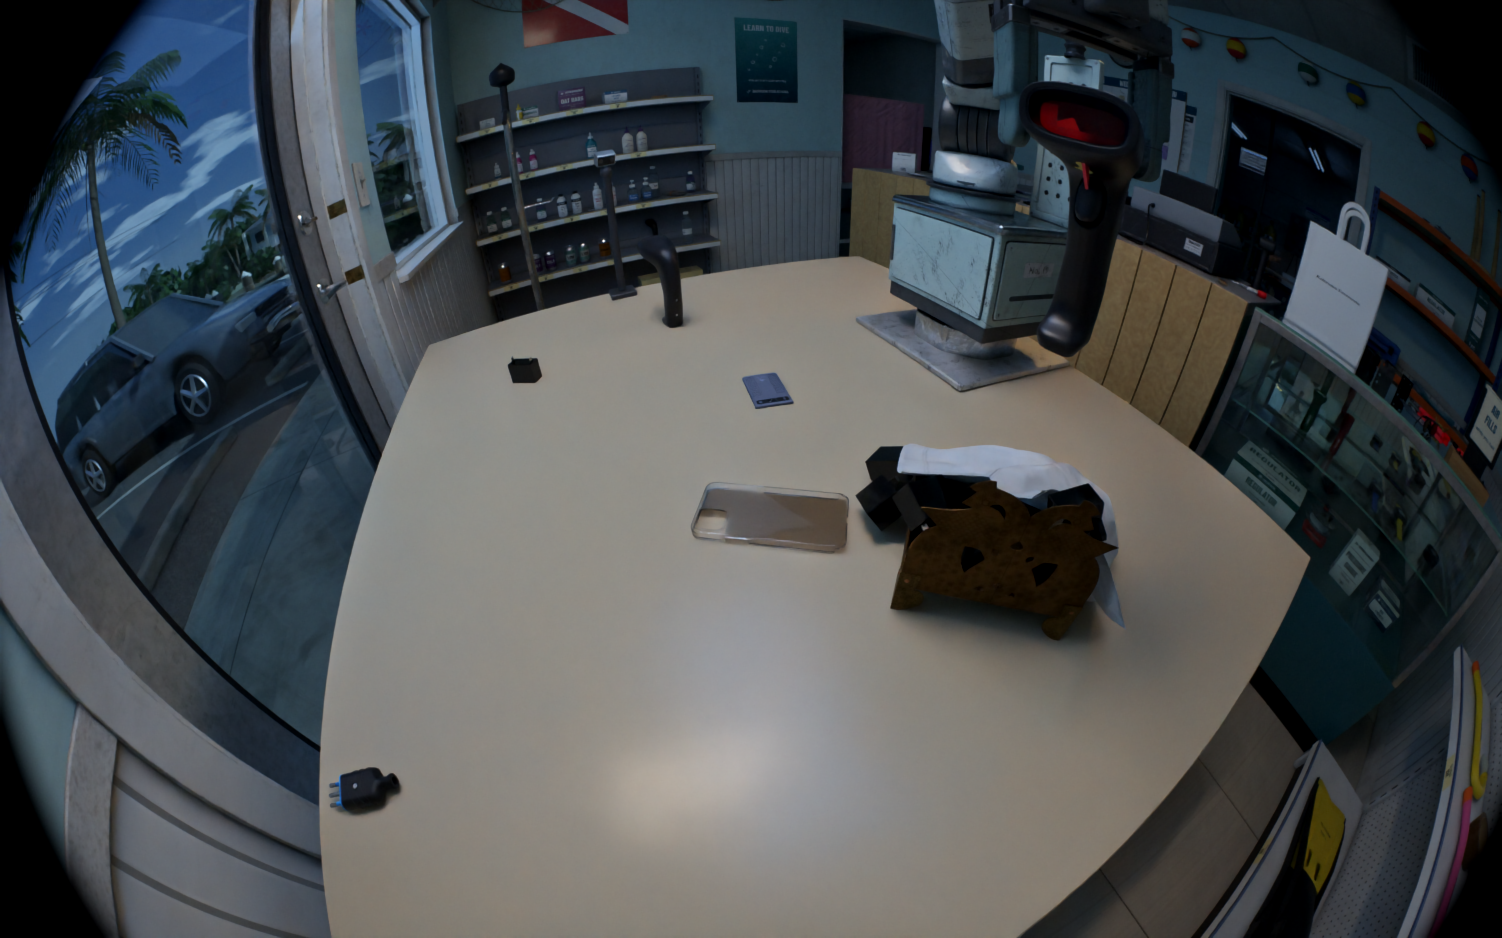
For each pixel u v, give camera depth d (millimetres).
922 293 760
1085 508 285
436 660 364
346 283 684
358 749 285
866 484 536
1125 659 350
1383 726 570
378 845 228
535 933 207
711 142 2598
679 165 2580
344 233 667
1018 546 377
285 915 151
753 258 3255
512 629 395
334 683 329
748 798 293
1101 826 247
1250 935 337
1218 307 849
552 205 2413
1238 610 366
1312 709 704
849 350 793
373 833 234
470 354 870
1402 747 389
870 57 4709
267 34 227
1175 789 800
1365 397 509
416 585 427
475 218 2276
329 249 660
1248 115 2321
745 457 576
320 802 238
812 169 2973
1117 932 576
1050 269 632
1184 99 1559
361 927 171
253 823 179
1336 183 2231
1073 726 312
